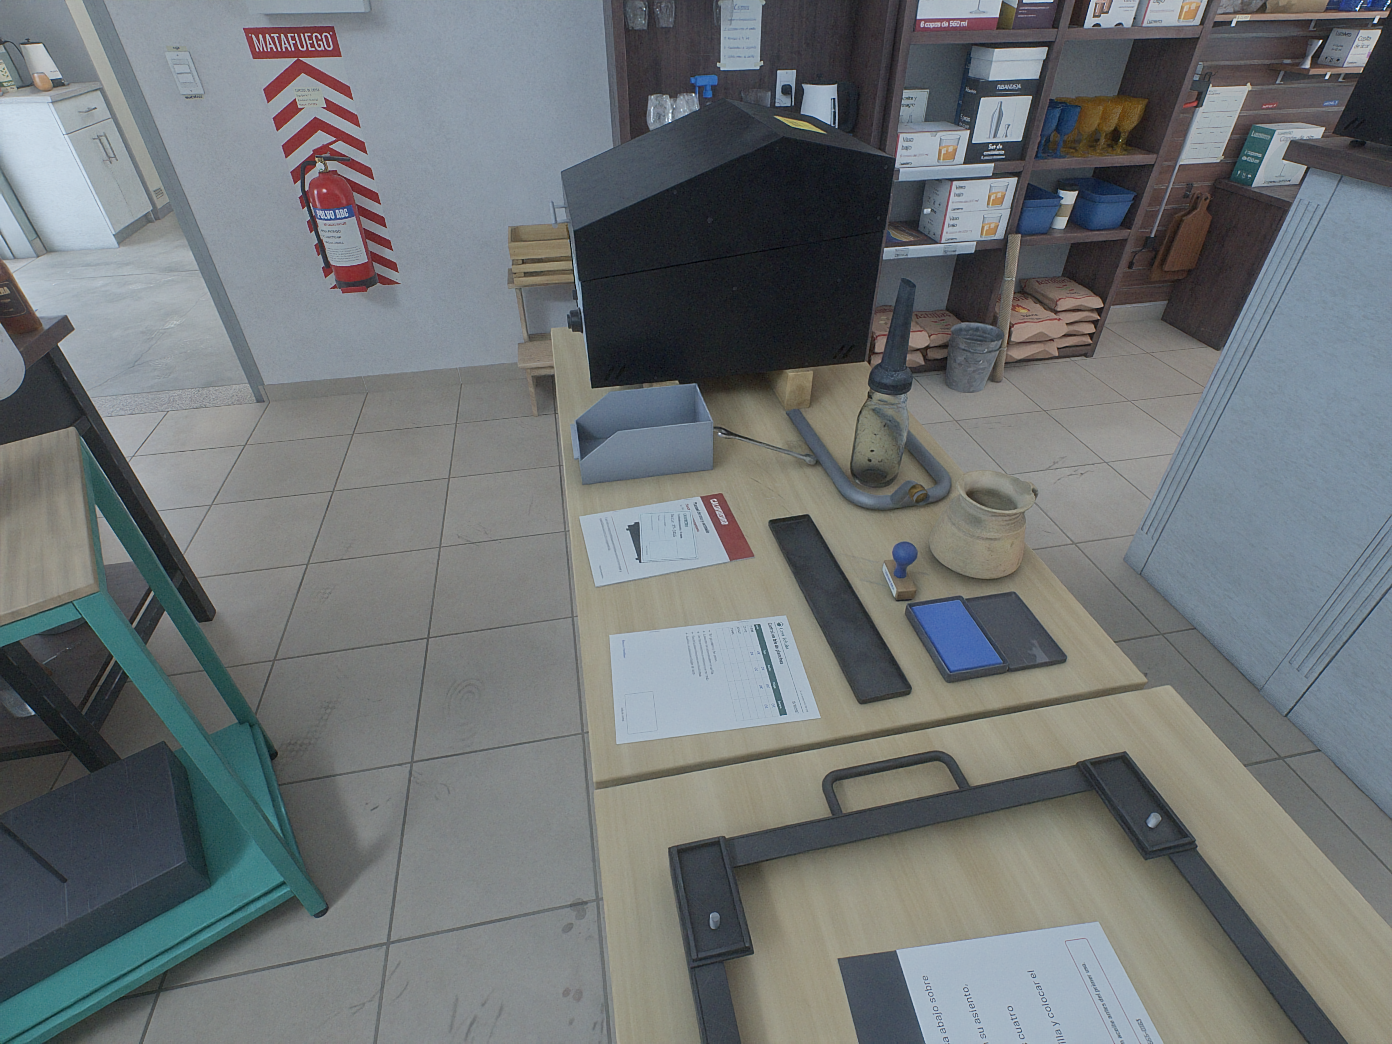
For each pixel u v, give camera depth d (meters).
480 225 2.811
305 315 2.884
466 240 2.834
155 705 0.984
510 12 2.426
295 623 2.027
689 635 0.824
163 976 1.320
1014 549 0.863
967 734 0.694
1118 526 2.355
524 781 1.631
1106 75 2.930
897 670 0.779
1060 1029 0.501
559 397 1.282
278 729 1.746
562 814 1.567
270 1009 1.277
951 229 2.853
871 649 0.805
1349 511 1.548
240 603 2.092
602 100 2.636
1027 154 2.720
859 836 0.588
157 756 1.400
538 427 2.880
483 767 1.660
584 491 1.052
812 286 1.128
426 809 1.578
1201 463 1.901
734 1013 0.489
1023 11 2.438
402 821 1.557
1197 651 1.927
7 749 1.461
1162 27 2.542
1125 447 2.738
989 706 0.744
